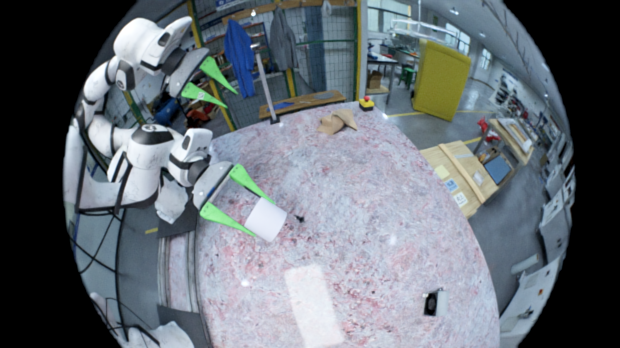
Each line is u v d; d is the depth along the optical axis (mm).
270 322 333
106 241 742
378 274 401
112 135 174
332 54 1666
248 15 888
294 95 1864
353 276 407
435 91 1900
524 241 717
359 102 894
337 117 735
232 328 308
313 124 835
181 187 596
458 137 1897
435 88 1861
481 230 1052
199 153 276
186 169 246
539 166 1302
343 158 672
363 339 288
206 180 264
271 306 364
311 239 485
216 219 250
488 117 2453
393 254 430
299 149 725
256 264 442
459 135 1928
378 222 498
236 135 855
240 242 487
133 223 1362
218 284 396
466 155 911
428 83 1862
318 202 560
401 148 689
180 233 461
